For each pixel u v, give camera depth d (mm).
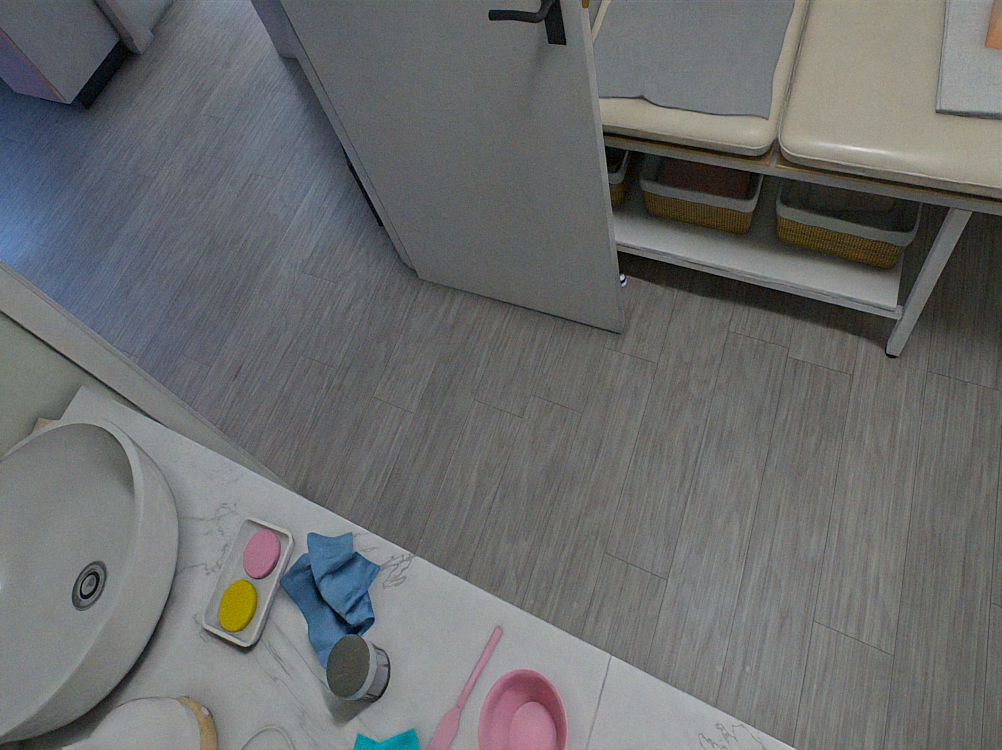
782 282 1758
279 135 2909
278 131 2924
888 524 1608
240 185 2828
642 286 2085
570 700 786
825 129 1352
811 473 1707
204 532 1023
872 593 1554
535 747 770
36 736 868
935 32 1384
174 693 921
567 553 1782
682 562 1695
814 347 1852
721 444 1801
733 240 1844
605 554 1755
